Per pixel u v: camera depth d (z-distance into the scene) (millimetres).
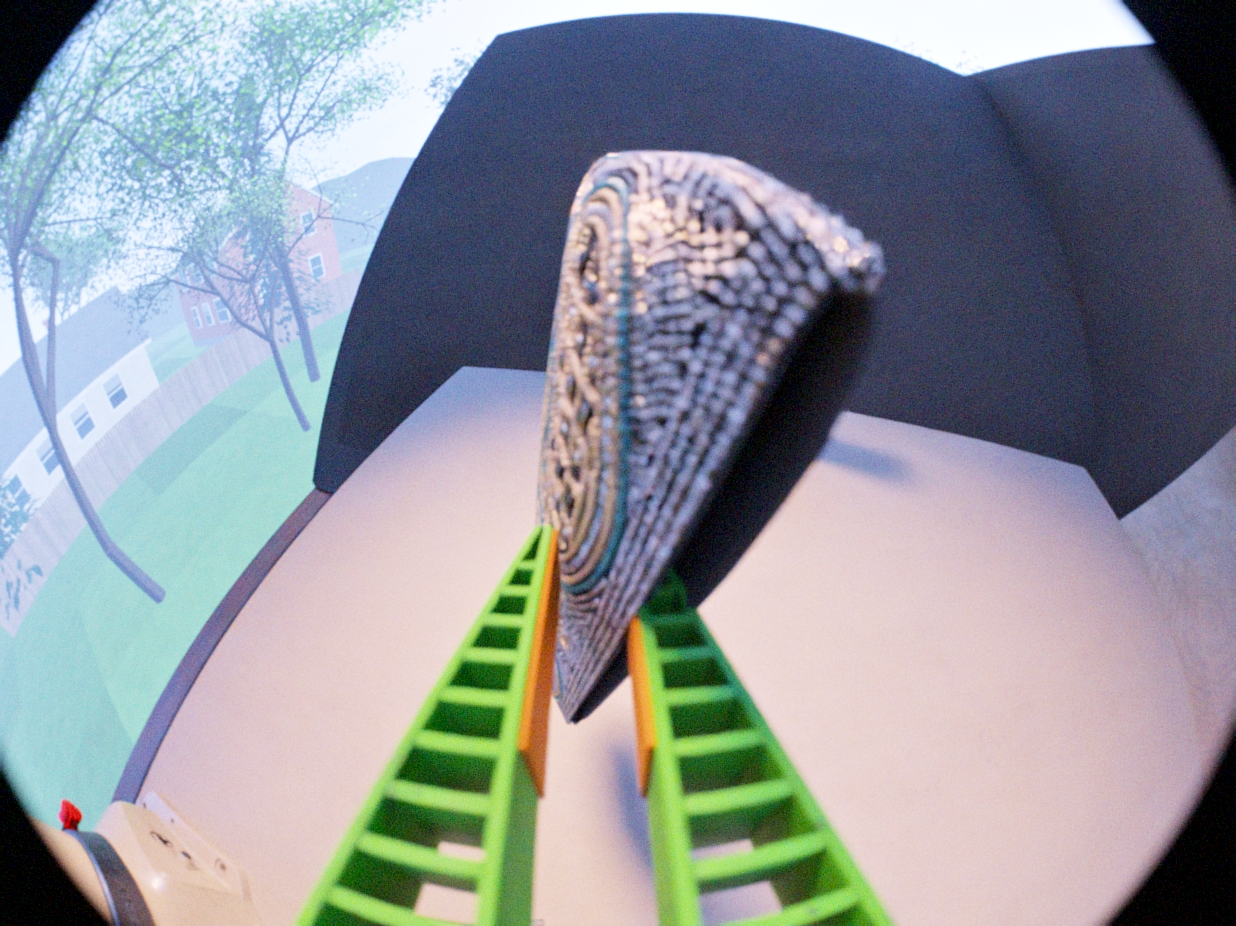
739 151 1295
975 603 290
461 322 1430
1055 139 668
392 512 419
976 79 1066
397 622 312
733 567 53
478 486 453
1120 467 694
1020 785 131
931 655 260
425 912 124
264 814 145
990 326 1038
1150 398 508
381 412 1465
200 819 110
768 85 1306
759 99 1306
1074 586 263
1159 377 444
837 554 364
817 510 412
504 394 615
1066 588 266
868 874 130
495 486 453
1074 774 102
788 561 362
